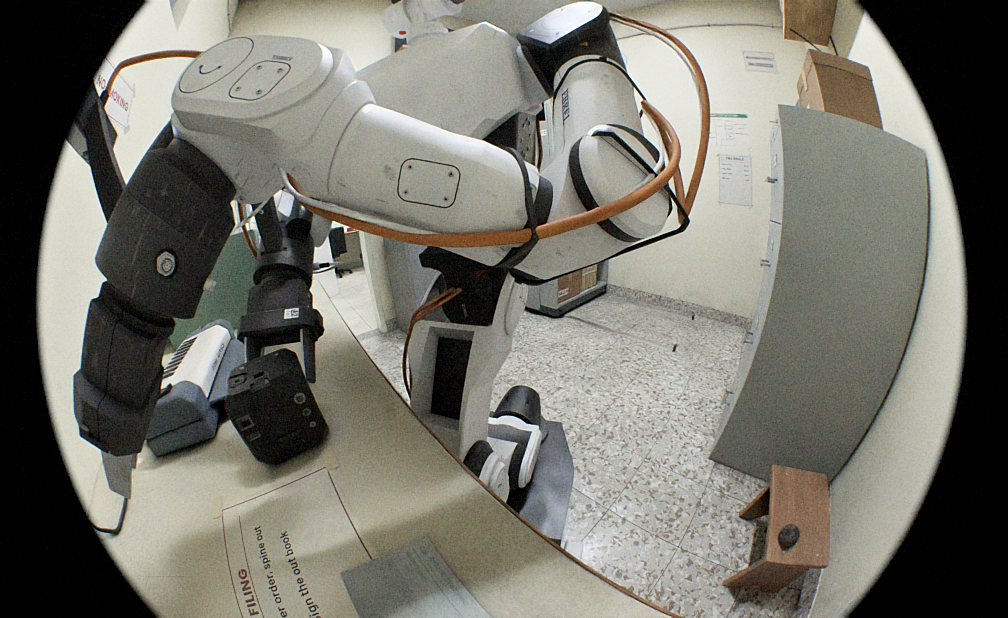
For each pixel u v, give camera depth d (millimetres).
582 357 1746
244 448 205
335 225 4682
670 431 1059
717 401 1161
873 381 288
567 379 1542
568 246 159
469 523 169
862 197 265
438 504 185
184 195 68
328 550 129
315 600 86
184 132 61
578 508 796
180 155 63
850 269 357
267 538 119
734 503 622
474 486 203
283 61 71
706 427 1022
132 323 51
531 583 121
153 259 58
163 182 54
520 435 801
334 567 117
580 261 167
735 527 531
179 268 75
